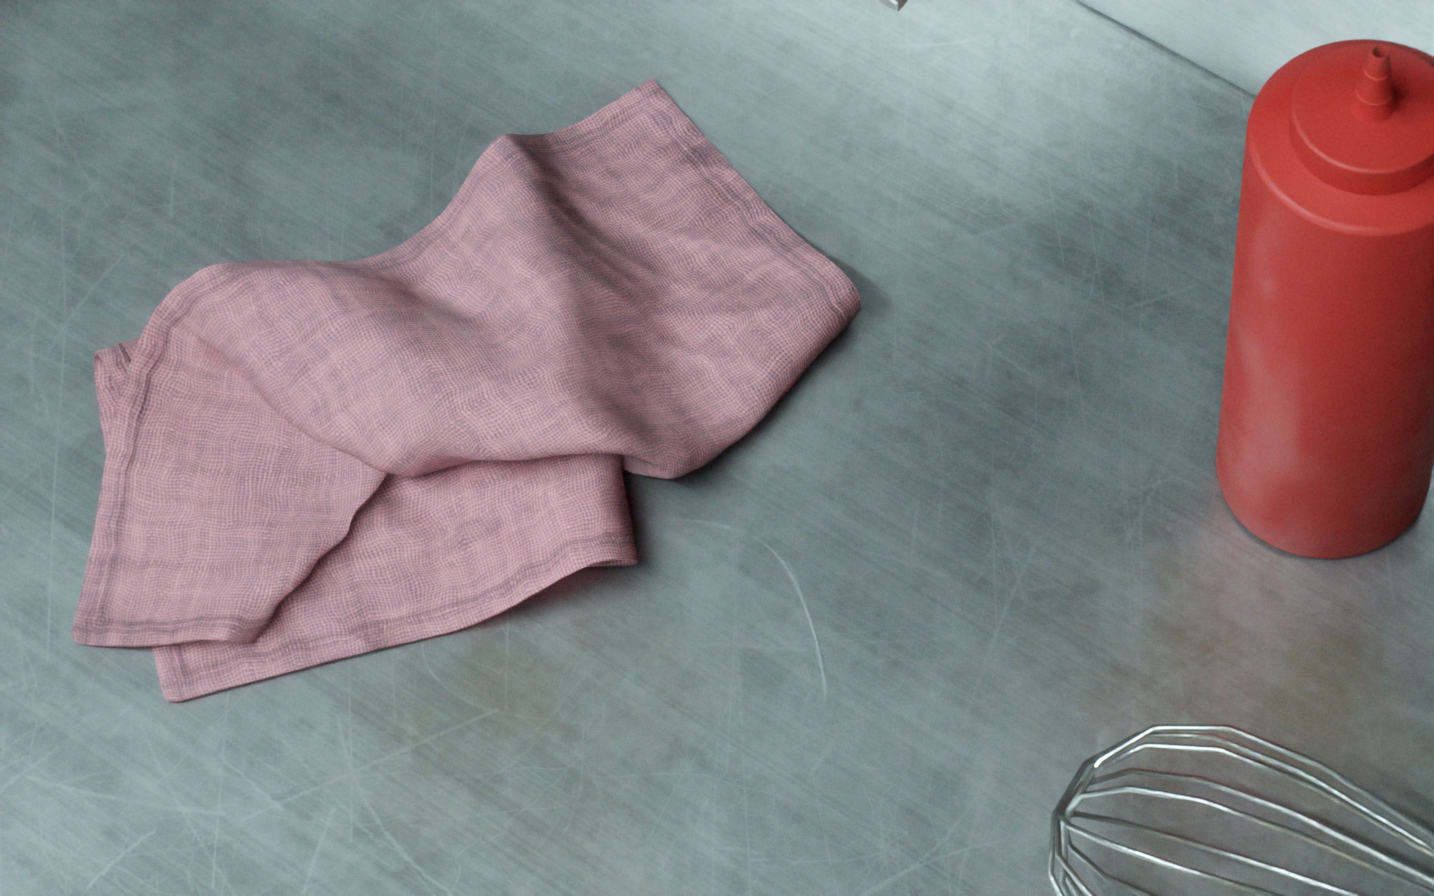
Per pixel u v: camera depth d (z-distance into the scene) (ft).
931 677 3.569
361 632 3.615
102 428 3.736
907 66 3.892
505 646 3.608
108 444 3.728
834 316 3.715
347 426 3.644
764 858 3.492
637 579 3.633
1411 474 3.519
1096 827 3.489
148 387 3.727
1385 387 3.358
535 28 3.939
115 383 3.734
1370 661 3.552
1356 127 3.166
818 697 3.565
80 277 3.826
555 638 3.609
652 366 3.690
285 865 3.514
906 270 3.778
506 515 3.631
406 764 3.556
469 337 3.673
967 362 3.725
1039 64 3.884
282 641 3.616
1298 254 3.217
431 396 3.619
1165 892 3.456
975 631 3.589
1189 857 3.470
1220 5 3.771
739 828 3.507
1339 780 3.334
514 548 3.616
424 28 3.946
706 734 3.554
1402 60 3.194
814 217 3.813
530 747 3.557
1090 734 3.533
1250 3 3.739
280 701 3.593
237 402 3.734
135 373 3.725
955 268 3.776
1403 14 3.606
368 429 3.634
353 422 3.641
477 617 3.609
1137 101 3.857
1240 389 3.459
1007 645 3.580
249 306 3.700
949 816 3.502
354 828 3.528
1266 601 3.587
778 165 3.844
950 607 3.602
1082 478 3.659
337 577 3.645
